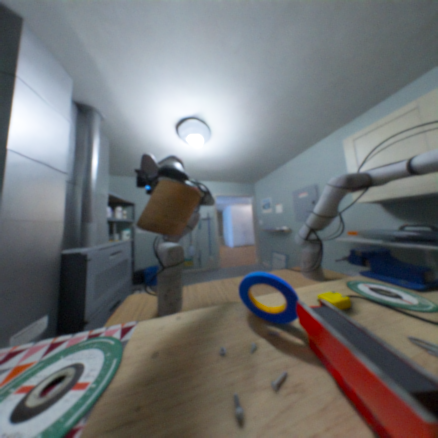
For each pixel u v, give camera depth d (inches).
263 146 55.98
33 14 19.78
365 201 32.93
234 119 40.98
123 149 54.52
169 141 50.45
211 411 5.36
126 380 6.55
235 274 81.21
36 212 20.76
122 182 82.52
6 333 16.89
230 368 6.93
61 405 5.62
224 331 9.34
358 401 5.42
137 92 31.73
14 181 18.26
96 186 34.76
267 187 90.37
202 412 5.34
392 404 3.70
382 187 30.16
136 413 5.38
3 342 16.59
